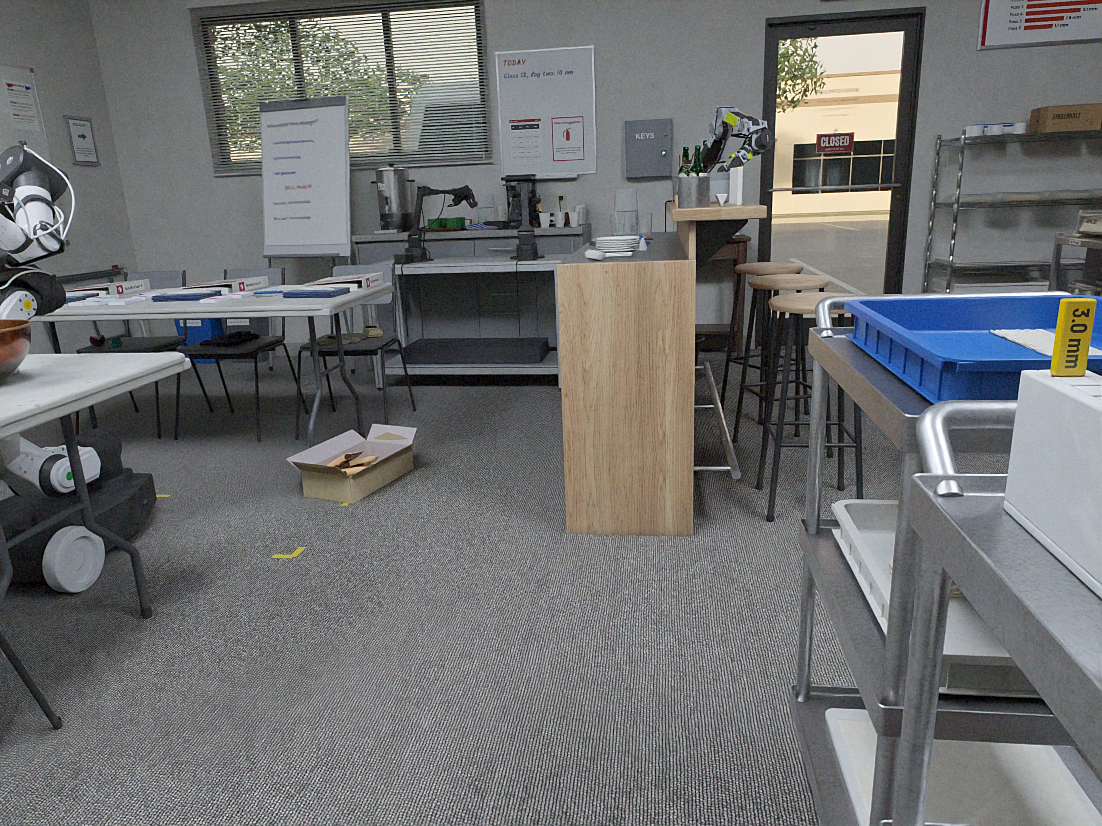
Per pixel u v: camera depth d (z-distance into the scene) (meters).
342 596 2.249
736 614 2.066
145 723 1.726
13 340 1.691
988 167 4.928
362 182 5.495
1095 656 0.400
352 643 2.006
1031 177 4.911
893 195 5.100
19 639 2.093
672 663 1.864
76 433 3.949
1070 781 1.198
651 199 5.261
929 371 0.867
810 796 1.441
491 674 1.851
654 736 1.617
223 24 5.301
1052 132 4.423
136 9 5.373
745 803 1.431
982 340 1.129
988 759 1.247
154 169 5.675
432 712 1.722
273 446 3.691
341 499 2.958
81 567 2.353
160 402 4.639
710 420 3.811
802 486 2.926
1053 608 0.445
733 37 4.918
